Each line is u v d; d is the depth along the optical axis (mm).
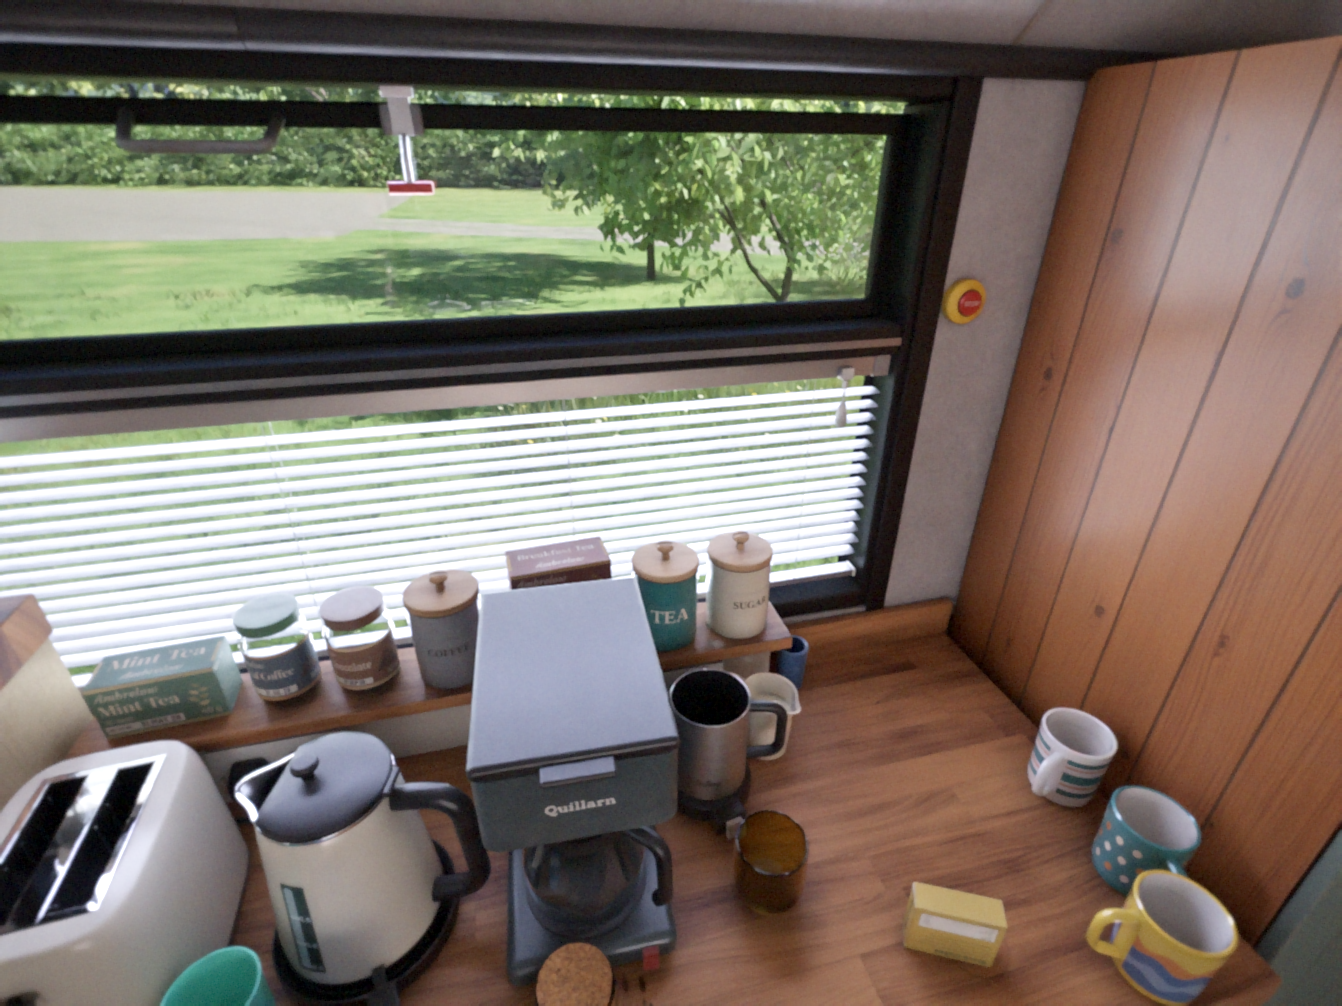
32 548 744
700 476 919
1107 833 735
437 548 867
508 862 734
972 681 1035
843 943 690
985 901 659
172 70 578
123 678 737
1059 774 817
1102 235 785
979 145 787
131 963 539
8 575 768
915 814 825
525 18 619
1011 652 1017
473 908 720
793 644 1018
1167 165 702
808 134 791
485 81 639
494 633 650
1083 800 825
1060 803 834
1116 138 754
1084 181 800
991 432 990
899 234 863
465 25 602
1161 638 771
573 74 654
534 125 709
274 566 825
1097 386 815
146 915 553
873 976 662
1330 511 596
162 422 714
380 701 808
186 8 553
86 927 518
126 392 681
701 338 816
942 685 1027
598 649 630
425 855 668
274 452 782
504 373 773
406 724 876
